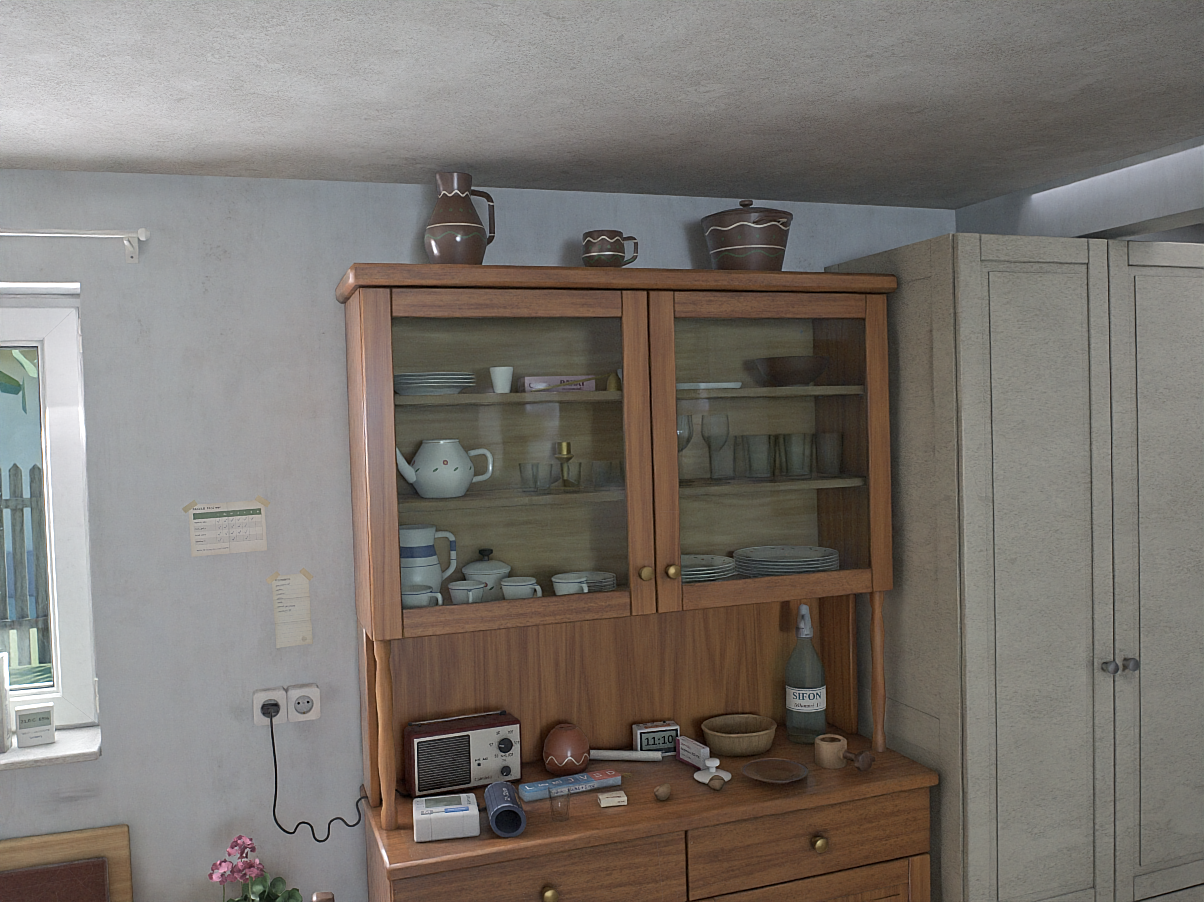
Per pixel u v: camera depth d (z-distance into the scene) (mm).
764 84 1586
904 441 2238
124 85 1489
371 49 1384
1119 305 2186
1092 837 2197
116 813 2010
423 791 2059
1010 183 2340
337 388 2138
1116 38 1414
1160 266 2227
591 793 2071
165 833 2041
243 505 2079
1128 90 1654
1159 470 2236
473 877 1822
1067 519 2152
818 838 2028
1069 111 1769
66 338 2101
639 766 2223
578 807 1998
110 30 1280
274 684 2106
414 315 1889
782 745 2332
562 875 1877
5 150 1802
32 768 1959
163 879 2041
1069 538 2155
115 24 1262
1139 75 1578
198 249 2043
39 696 2098
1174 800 2270
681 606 2076
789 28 1354
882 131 1873
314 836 2018
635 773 2180
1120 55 1484
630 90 1597
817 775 2131
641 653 2356
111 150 1832
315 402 2124
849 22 1337
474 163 2024
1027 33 1390
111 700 2004
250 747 2092
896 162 2114
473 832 1866
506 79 1527
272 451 2097
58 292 2092
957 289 2055
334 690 2146
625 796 2006
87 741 2032
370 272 1842
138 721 2021
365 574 1944
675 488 2066
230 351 2067
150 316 2016
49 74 1428
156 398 2023
